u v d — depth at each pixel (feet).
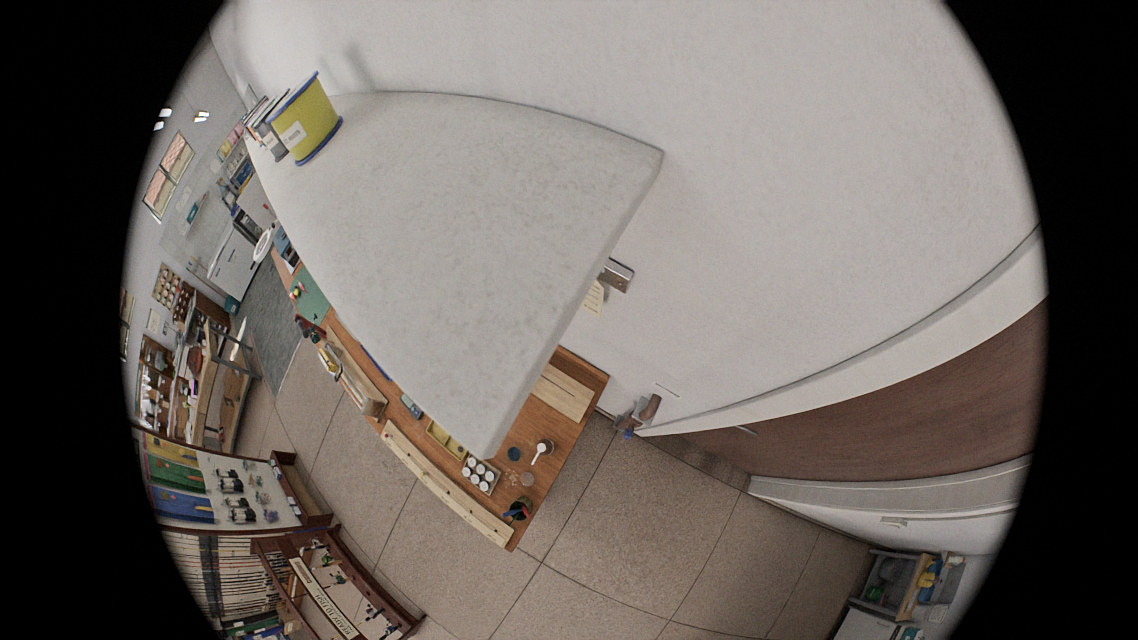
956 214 0.192
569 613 4.337
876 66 0.177
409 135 0.738
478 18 0.512
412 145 0.713
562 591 4.543
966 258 0.207
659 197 0.828
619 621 4.246
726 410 1.847
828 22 0.187
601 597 4.490
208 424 4.544
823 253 0.592
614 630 4.155
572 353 3.112
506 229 0.580
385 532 4.735
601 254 0.562
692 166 0.669
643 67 0.502
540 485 2.785
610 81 0.575
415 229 0.589
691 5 0.322
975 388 0.425
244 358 5.359
